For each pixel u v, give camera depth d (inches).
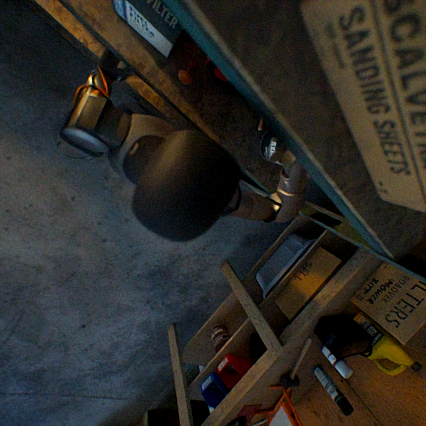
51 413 78.54
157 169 8.98
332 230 20.93
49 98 45.97
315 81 8.80
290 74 8.37
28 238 54.74
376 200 12.82
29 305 61.31
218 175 9.23
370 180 12.01
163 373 90.31
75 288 63.75
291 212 20.95
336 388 48.13
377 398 47.50
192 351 73.23
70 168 51.87
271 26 7.54
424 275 15.11
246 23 7.26
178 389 62.65
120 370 81.82
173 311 79.32
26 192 50.92
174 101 22.13
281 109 8.78
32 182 50.54
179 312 80.45
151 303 74.74
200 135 9.19
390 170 10.25
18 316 61.52
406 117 7.60
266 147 25.50
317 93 9.03
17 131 46.38
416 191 10.11
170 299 76.76
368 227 13.66
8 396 70.25
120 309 71.58
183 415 57.06
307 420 53.91
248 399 48.35
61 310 64.96
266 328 52.35
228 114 24.37
